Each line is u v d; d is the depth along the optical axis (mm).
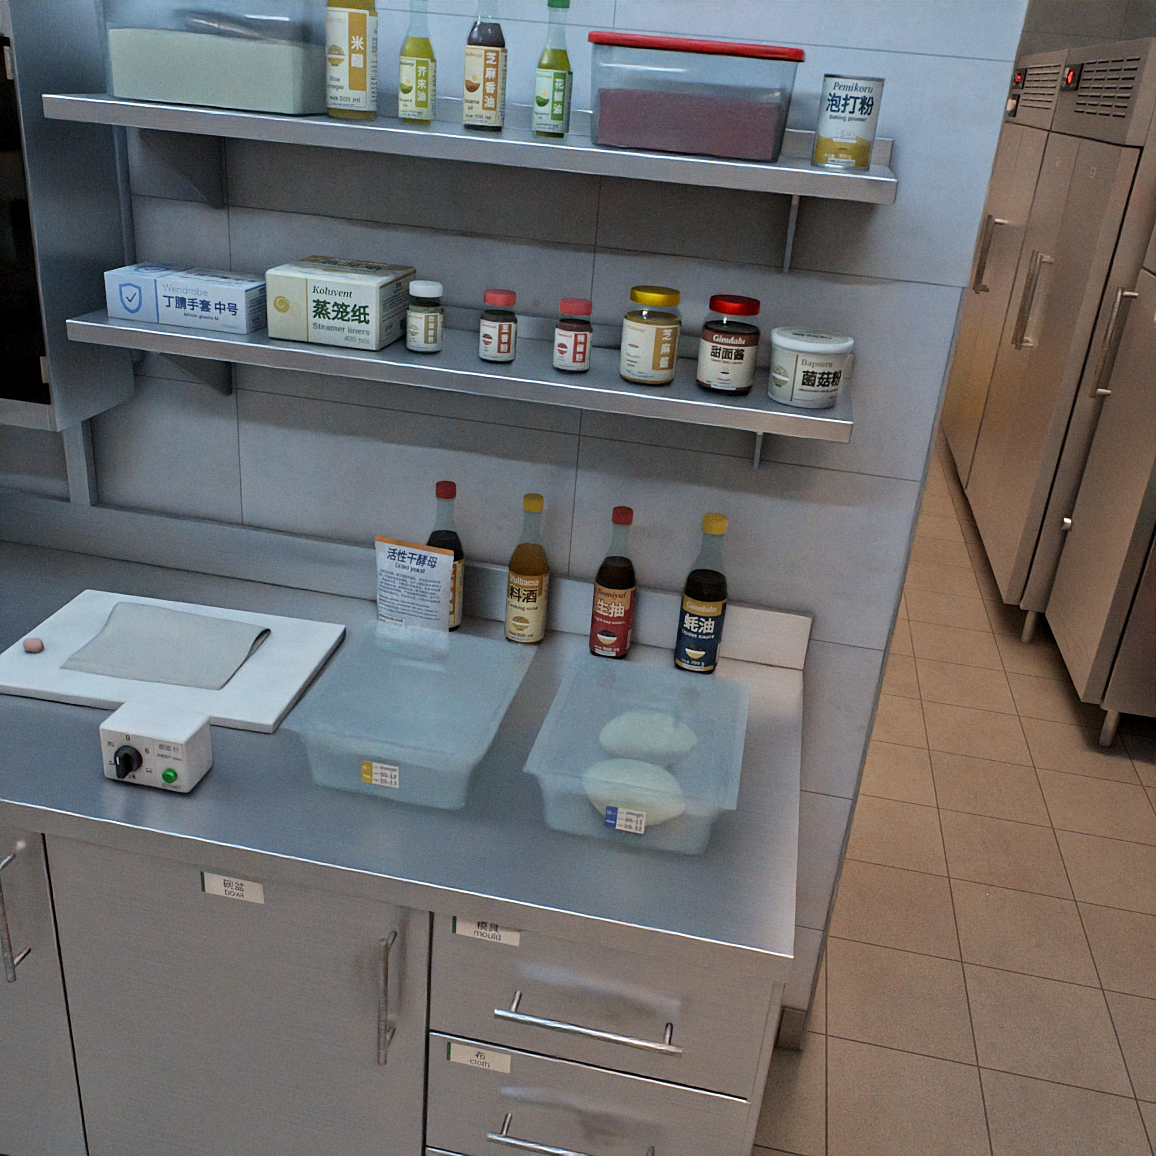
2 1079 1682
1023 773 3268
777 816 1534
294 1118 1591
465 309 1796
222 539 2040
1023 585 3931
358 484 1969
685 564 1909
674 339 1569
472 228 1758
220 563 2060
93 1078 1641
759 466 1818
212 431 1983
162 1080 1613
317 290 1614
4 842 1488
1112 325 3457
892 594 1859
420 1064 1501
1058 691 3743
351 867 1369
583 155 1434
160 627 1795
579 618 1963
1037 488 3792
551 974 1396
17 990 1598
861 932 2597
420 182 1746
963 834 2974
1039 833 3006
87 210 1740
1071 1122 2159
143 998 1554
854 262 1669
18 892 1520
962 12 1519
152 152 1808
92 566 2066
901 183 1616
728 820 1517
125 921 1502
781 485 1823
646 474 1860
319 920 1435
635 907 1345
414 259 1794
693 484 1851
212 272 1737
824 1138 2081
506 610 1901
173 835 1399
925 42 1541
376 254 1803
